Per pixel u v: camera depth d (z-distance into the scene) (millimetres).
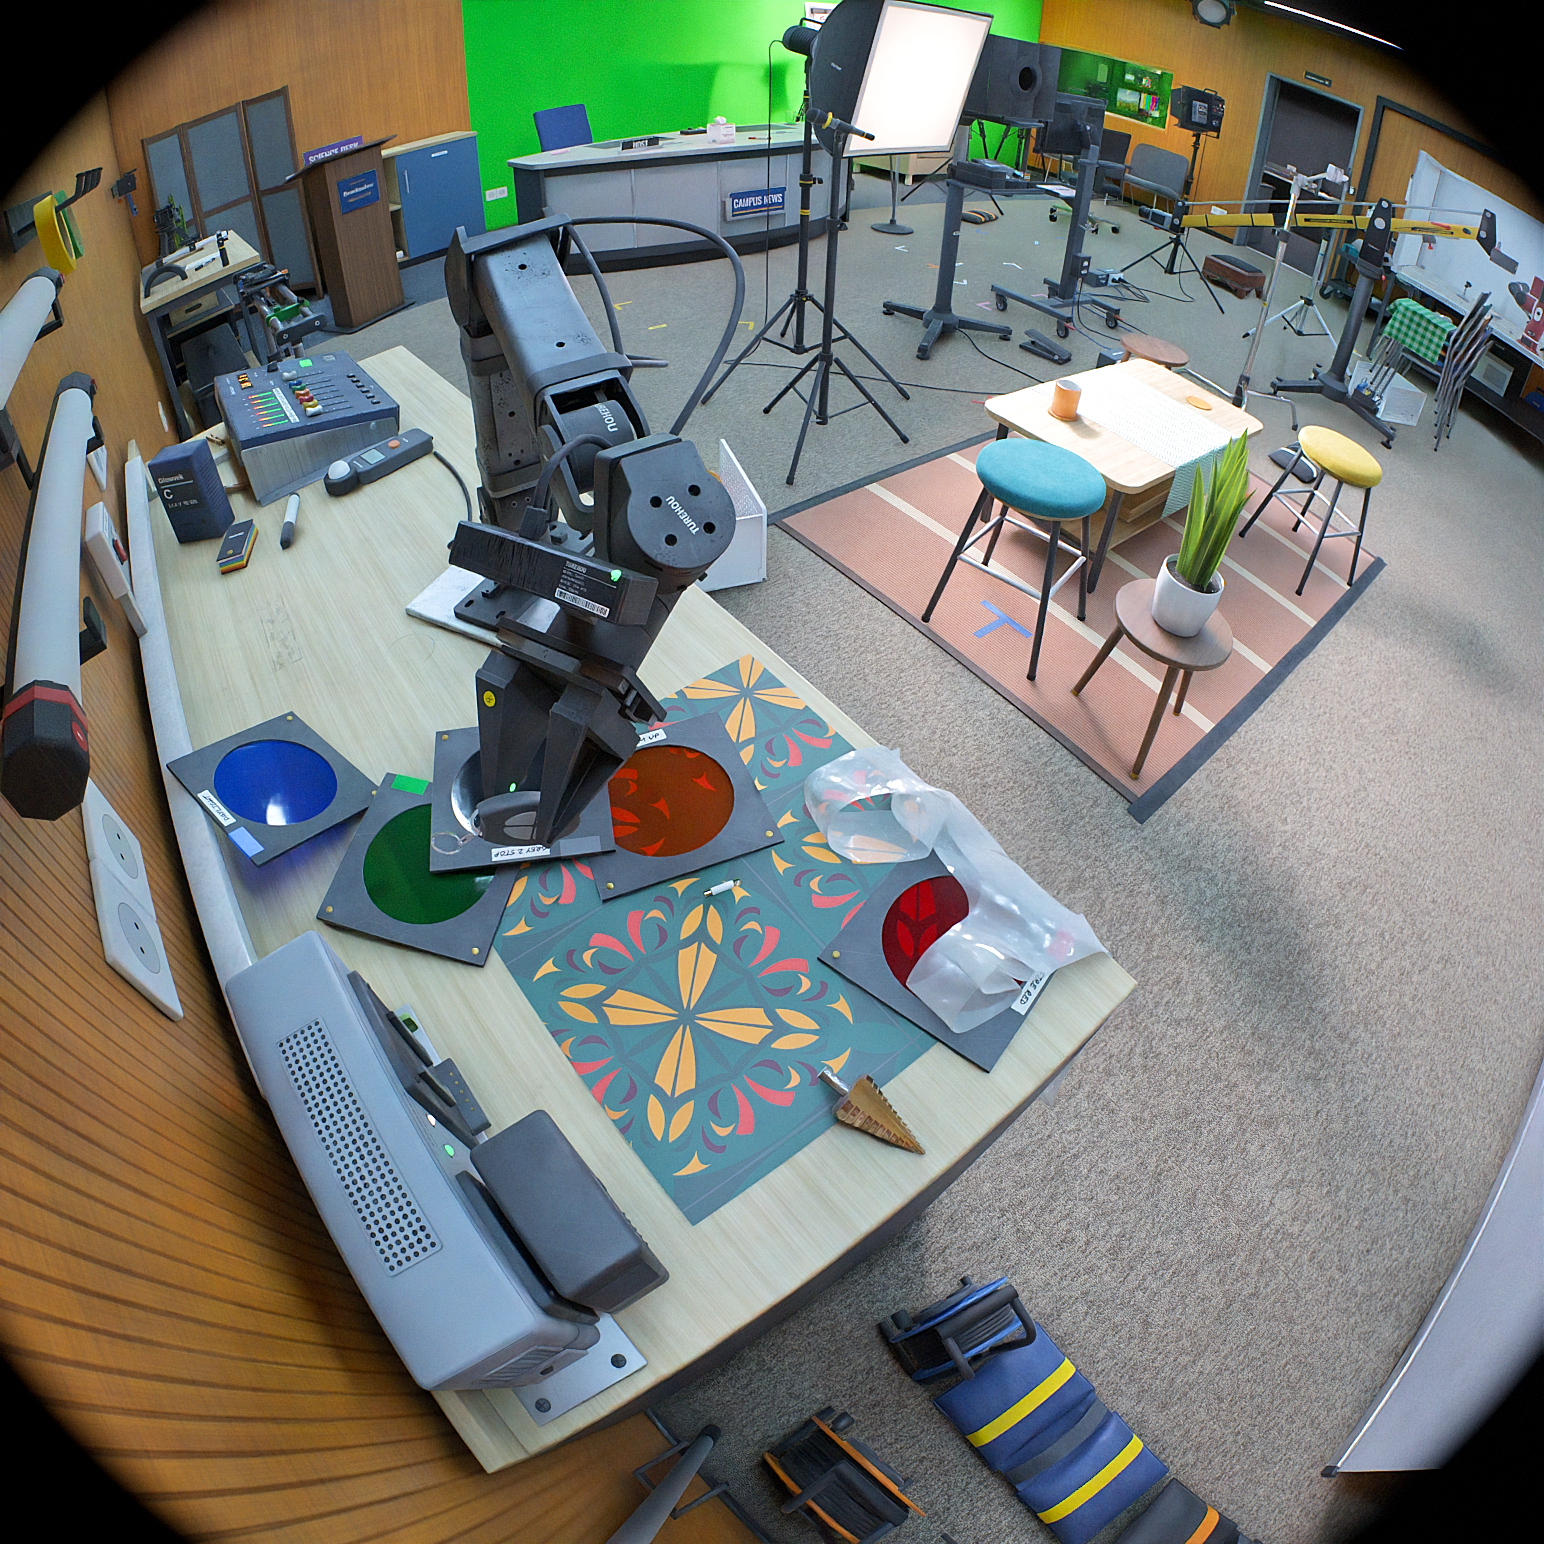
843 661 2173
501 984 635
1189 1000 1581
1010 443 1971
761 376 3262
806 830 735
